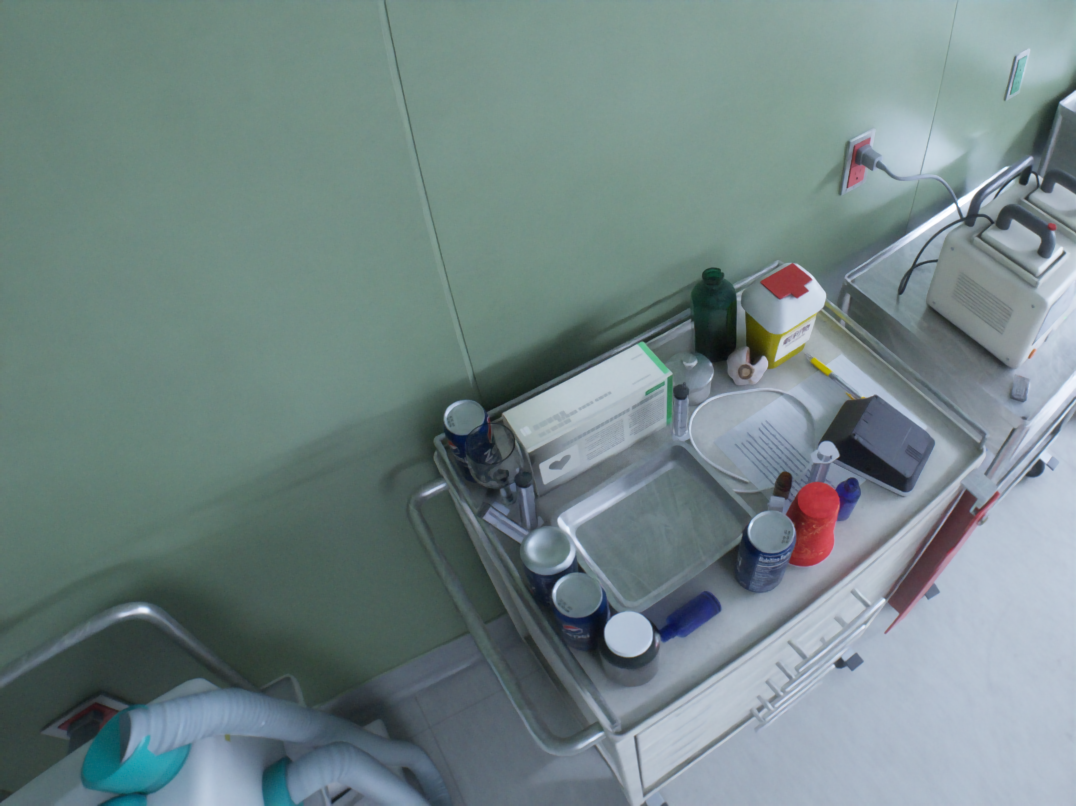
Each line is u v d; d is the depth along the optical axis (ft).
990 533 5.389
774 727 4.234
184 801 1.900
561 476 2.853
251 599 3.033
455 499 3.129
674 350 3.502
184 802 1.898
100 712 2.742
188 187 2.007
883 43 3.790
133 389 2.164
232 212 2.141
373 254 2.556
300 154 2.203
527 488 2.533
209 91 1.921
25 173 1.648
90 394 2.060
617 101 2.893
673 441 2.961
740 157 3.525
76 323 1.930
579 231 3.125
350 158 2.321
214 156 2.020
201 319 2.231
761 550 2.244
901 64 3.998
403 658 4.191
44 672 2.472
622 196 3.175
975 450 2.902
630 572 2.552
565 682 3.693
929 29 4.009
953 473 2.821
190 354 2.259
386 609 3.754
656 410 3.016
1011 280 3.551
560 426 2.731
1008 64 4.908
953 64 4.379
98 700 2.712
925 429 3.030
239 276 2.257
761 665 2.496
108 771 1.758
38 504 2.101
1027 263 3.520
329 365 2.668
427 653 4.300
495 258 2.917
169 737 1.876
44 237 1.756
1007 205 3.691
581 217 3.091
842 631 2.480
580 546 2.647
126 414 2.184
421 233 2.641
